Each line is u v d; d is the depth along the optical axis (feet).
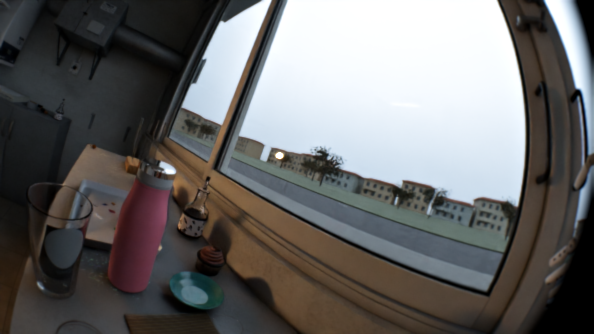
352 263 0.883
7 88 3.338
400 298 0.572
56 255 0.433
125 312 0.584
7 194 2.959
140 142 6.218
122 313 0.569
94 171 2.114
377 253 0.825
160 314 0.656
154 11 6.040
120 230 0.749
